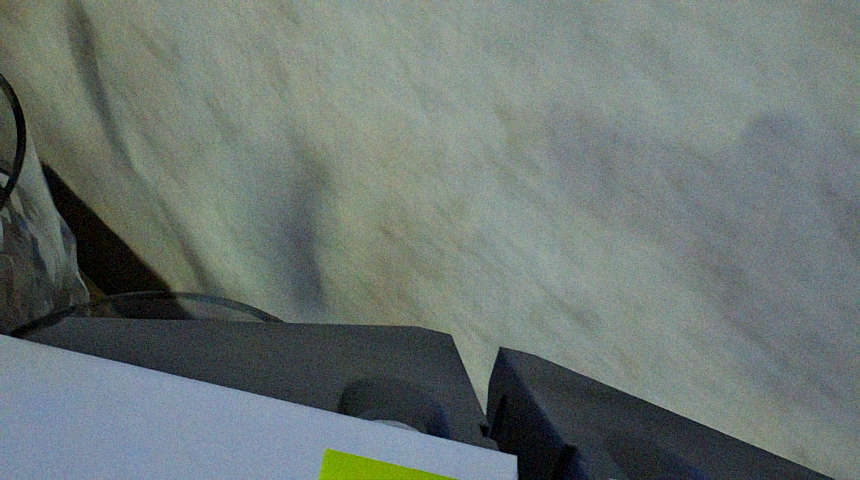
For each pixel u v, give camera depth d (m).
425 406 0.092
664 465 0.094
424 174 0.263
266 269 0.367
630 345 0.239
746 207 0.192
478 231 0.259
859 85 0.162
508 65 0.218
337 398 0.083
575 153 0.218
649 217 0.212
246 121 0.318
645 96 0.195
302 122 0.294
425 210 0.271
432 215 0.270
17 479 0.059
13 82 0.459
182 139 0.360
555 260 0.242
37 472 0.060
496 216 0.250
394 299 0.310
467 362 0.298
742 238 0.196
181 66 0.330
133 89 0.368
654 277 0.220
